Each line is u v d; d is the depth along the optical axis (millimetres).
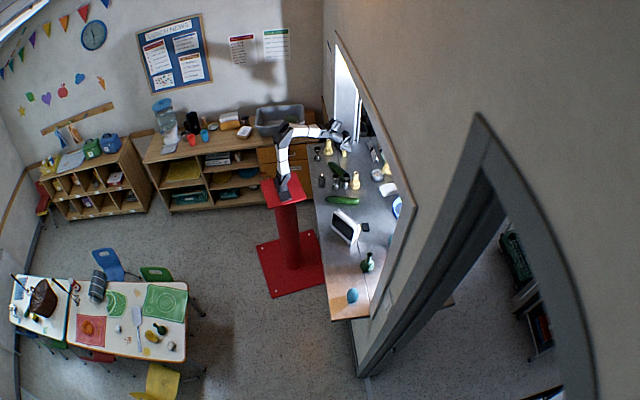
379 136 1025
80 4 1407
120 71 2092
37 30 1326
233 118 2562
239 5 1921
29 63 1544
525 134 335
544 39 241
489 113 414
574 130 236
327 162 2108
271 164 2636
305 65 2429
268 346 2198
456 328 2235
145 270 2050
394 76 825
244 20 2031
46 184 2427
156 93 2350
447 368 2022
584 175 231
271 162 2620
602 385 148
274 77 2481
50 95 1958
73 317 1697
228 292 2484
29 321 1548
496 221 581
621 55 123
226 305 2409
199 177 2759
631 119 139
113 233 2836
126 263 2614
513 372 1895
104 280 1886
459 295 2424
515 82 330
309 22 2125
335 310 1468
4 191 1992
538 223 314
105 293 1862
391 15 740
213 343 2190
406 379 1999
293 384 2005
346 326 2306
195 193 2873
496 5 309
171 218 2971
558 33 212
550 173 294
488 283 2472
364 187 1965
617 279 172
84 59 1855
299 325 2315
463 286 2475
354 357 2123
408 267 894
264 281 2558
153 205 3082
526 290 2080
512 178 366
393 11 717
